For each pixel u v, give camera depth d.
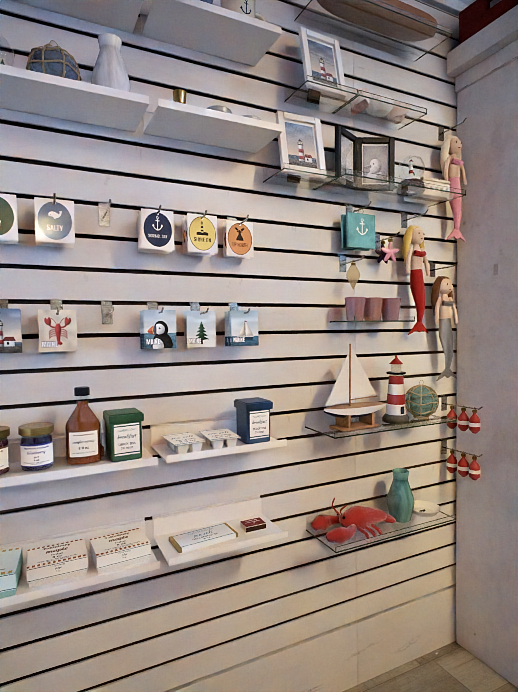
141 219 1.015
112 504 1.072
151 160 1.089
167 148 1.123
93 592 1.072
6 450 0.890
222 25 1.036
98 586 1.063
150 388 1.104
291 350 1.277
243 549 1.229
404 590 1.495
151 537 1.116
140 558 0.992
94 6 0.971
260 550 1.265
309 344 1.303
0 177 0.952
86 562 0.943
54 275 1.003
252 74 1.200
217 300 1.175
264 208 1.227
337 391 1.256
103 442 1.056
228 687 1.220
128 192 1.068
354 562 1.399
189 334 1.094
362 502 1.408
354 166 1.292
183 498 1.149
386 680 1.434
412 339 1.479
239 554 1.242
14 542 0.983
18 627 0.991
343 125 1.338
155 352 1.107
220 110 1.044
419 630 1.531
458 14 1.545
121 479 1.080
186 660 1.165
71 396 1.025
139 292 1.086
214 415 1.180
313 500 1.325
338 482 1.372
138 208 1.096
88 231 1.031
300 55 1.263
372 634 1.439
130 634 1.100
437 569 1.577
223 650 1.211
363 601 1.419
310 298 1.301
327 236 1.320
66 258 1.013
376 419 1.422
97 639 1.066
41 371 1.012
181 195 1.125
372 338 1.405
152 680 1.127
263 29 1.051
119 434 0.969
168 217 1.042
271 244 1.240
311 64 1.191
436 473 1.545
